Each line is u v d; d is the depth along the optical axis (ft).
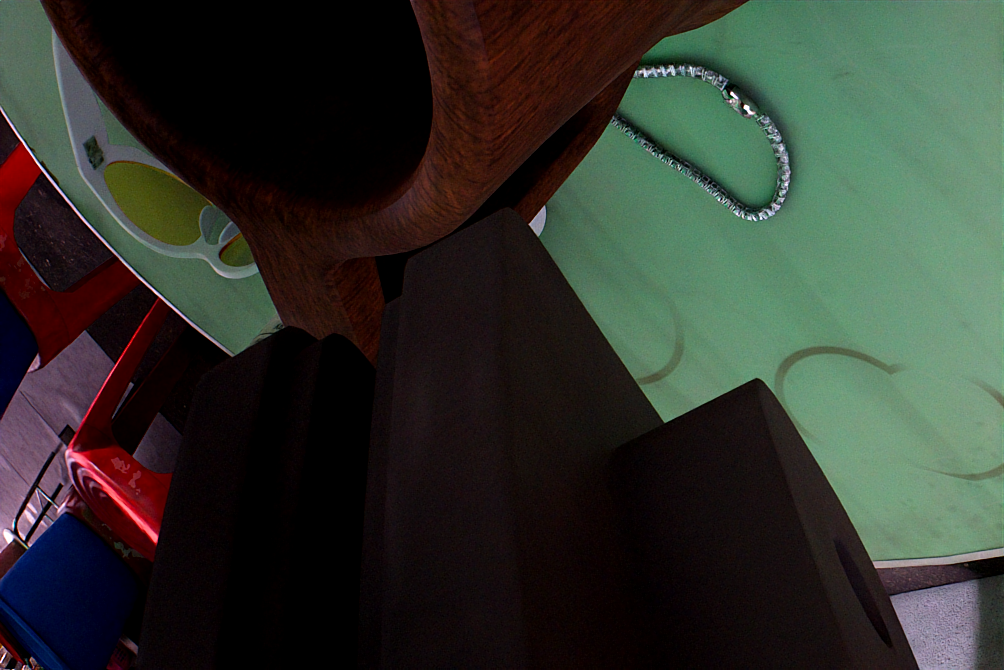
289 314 0.666
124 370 5.728
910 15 1.071
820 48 1.123
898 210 1.224
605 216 1.360
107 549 6.509
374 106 0.674
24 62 1.572
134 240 1.771
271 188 0.602
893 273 1.282
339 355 0.170
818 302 1.345
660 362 1.503
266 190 0.601
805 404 1.469
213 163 0.600
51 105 1.616
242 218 0.608
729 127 1.219
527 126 0.533
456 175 0.517
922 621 5.868
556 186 0.864
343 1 0.721
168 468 8.675
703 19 0.785
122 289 5.123
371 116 0.665
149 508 5.470
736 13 1.124
